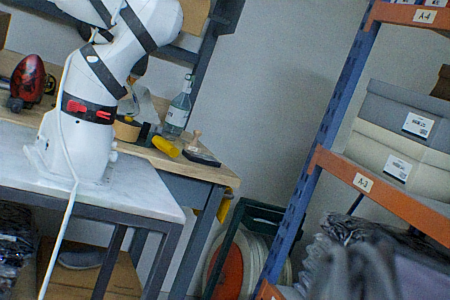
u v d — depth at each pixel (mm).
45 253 1859
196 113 2185
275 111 2304
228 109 2227
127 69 1084
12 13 1851
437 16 1259
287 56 2247
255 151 2328
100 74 1050
